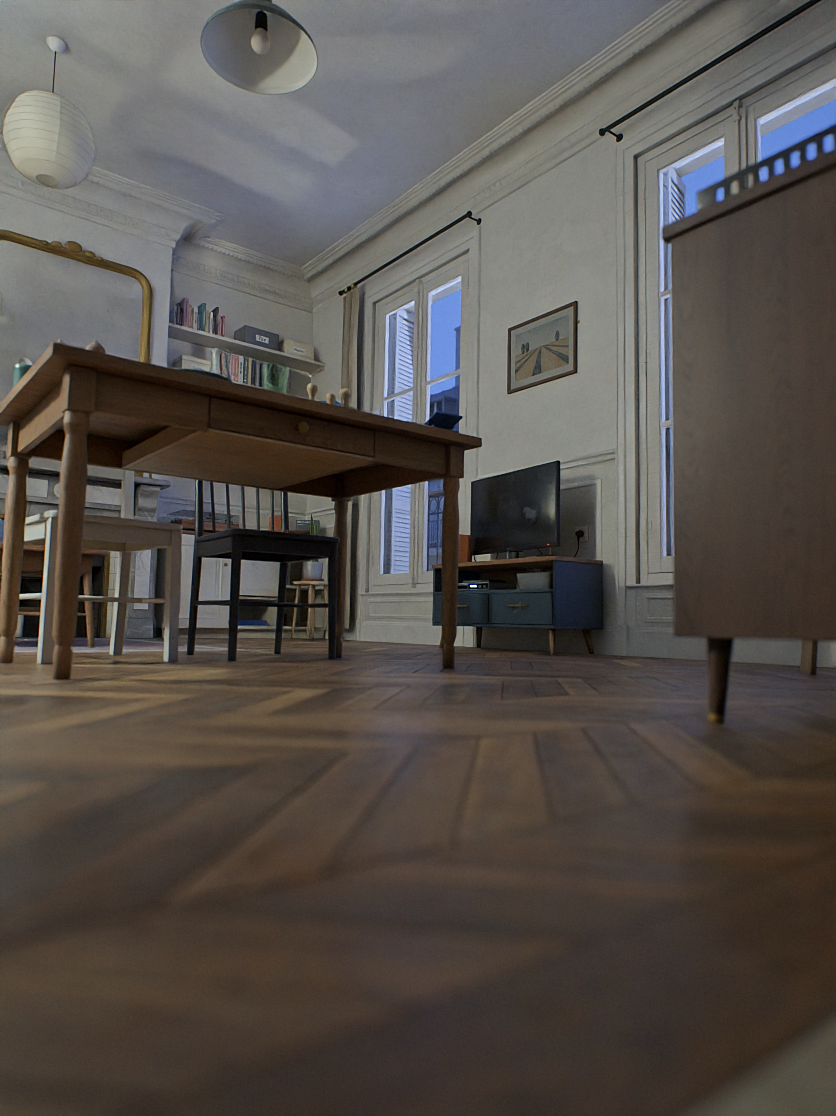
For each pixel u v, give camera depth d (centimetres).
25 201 476.1
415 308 532.8
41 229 481.0
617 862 46.6
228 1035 26.4
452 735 97.2
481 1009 28.5
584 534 392.4
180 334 556.8
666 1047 26.2
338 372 604.0
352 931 35.4
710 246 117.2
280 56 261.9
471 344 476.4
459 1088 23.7
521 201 450.3
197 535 292.3
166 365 562.1
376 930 35.6
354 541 568.3
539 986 30.4
